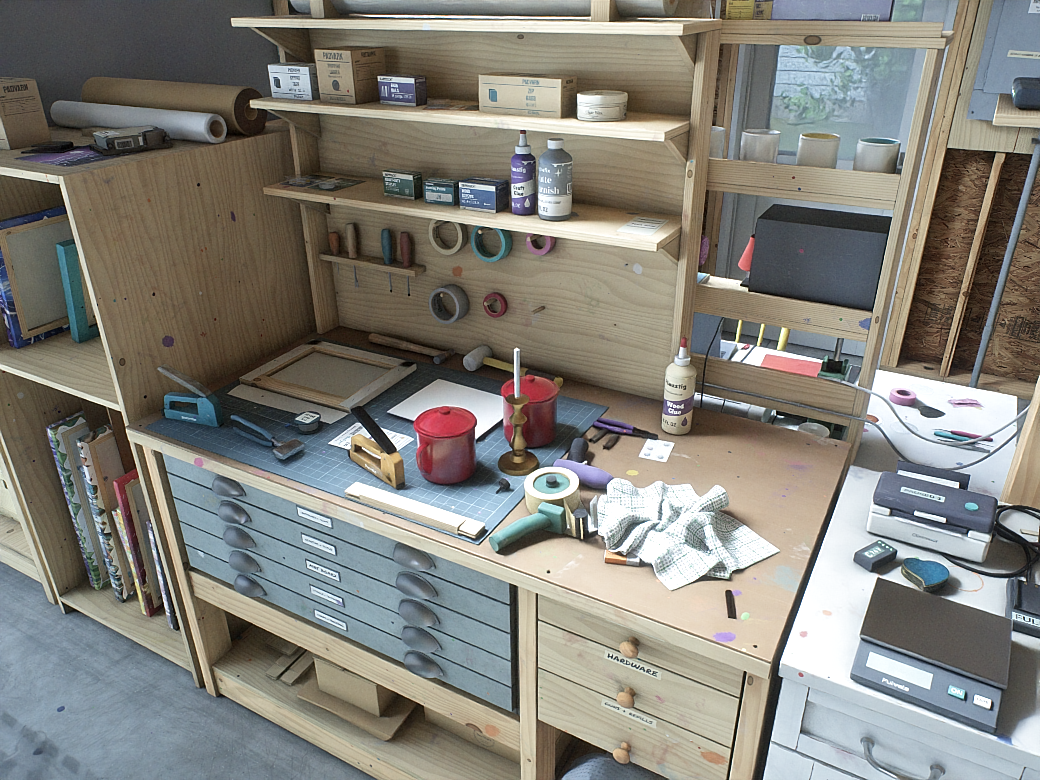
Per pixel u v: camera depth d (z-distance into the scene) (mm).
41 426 2375
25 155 1847
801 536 1467
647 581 1361
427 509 1522
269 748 2123
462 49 1830
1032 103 1301
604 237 1604
